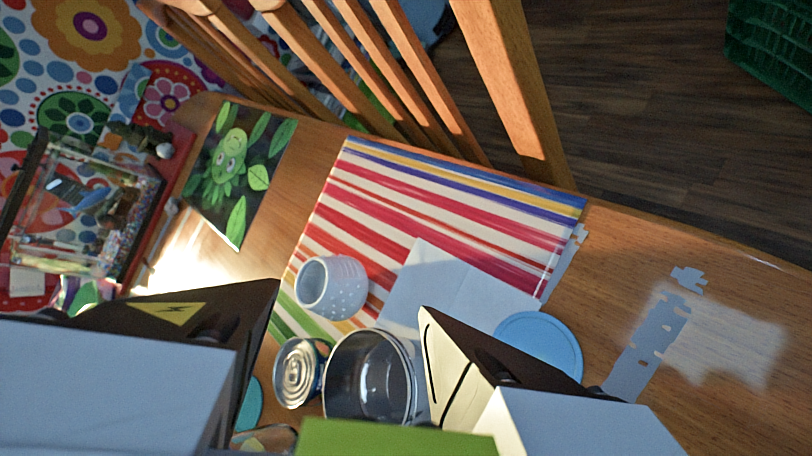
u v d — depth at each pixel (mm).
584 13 1216
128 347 60
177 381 58
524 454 66
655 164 968
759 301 246
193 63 1366
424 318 136
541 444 68
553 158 379
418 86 1625
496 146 1289
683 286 273
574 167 1098
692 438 248
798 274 239
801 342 229
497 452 51
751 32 820
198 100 1106
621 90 1074
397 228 465
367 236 494
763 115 857
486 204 394
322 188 590
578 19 1224
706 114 928
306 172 632
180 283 829
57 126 1178
